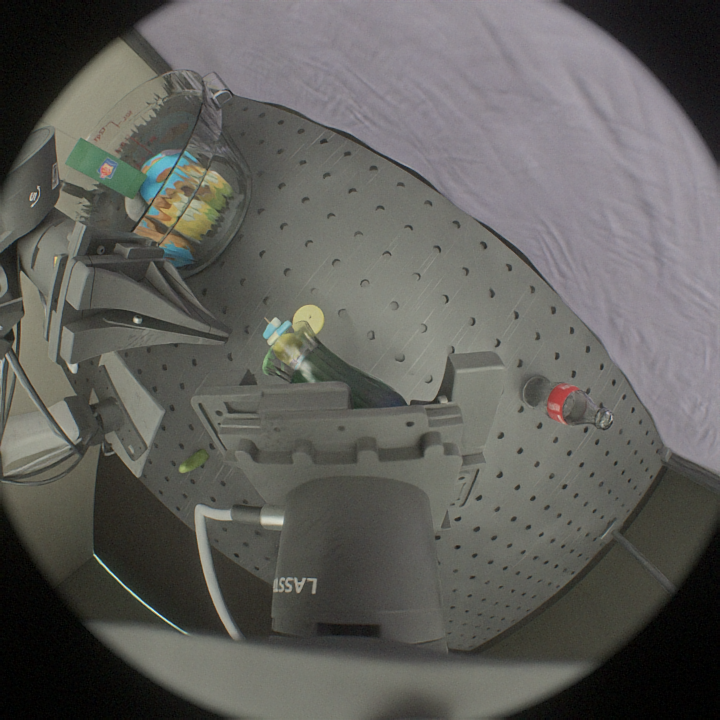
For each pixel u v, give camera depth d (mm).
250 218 401
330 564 63
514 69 119
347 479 87
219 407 95
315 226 398
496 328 396
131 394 418
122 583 1401
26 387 116
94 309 115
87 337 101
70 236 82
